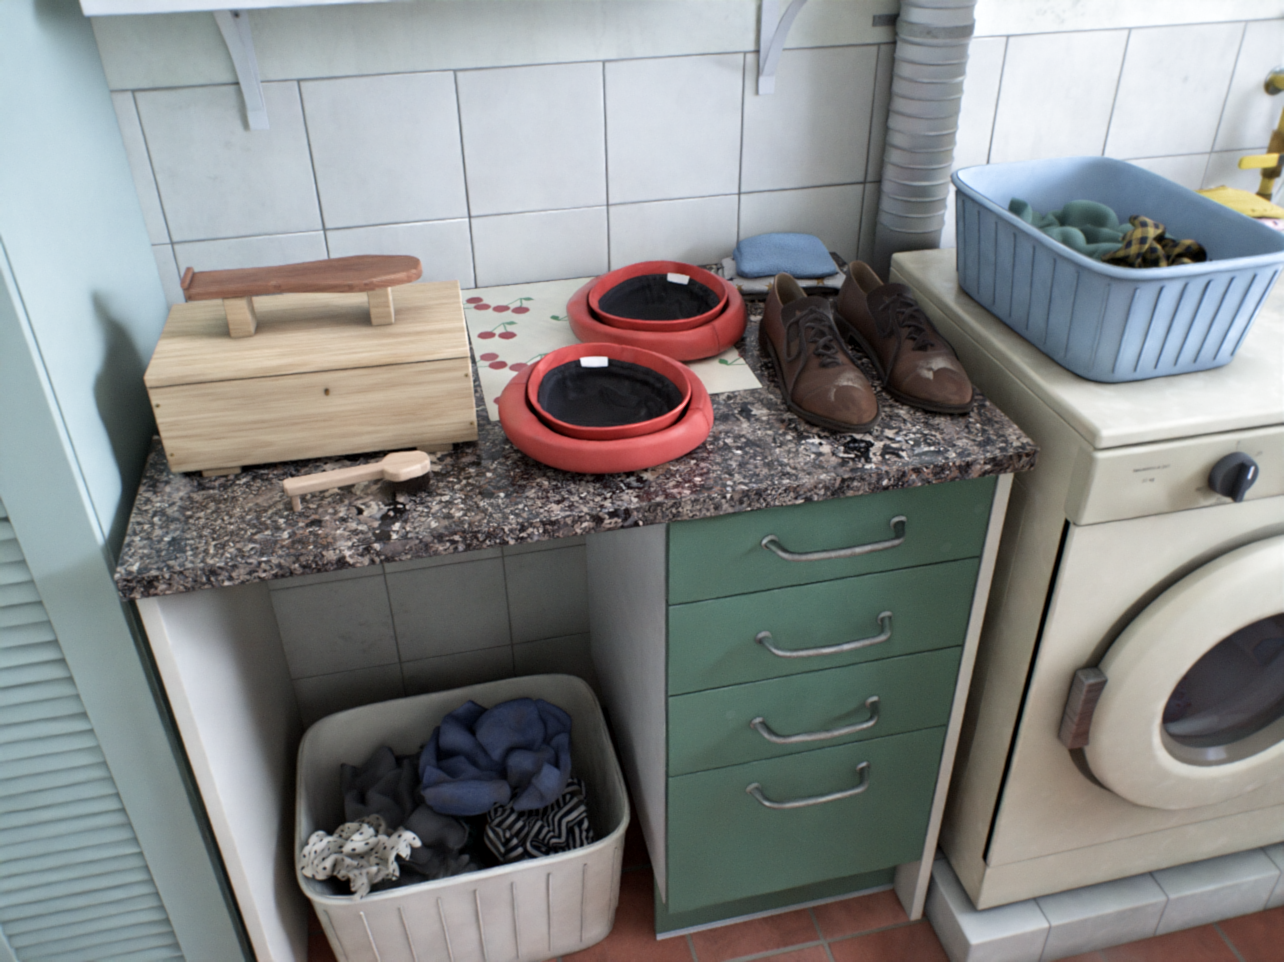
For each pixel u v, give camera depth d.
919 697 1.468
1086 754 1.442
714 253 1.689
